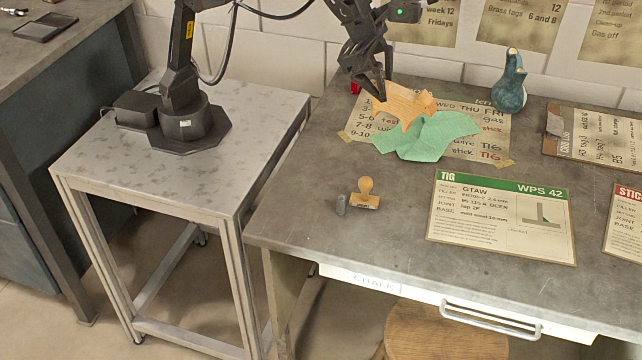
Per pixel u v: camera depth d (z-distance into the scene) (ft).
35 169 4.955
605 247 3.493
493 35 4.618
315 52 5.333
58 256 5.281
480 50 4.755
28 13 5.169
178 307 6.173
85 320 5.981
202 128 4.273
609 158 4.124
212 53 5.760
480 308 3.450
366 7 2.738
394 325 4.274
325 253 3.518
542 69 4.687
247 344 4.909
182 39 3.746
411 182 3.993
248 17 5.321
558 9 4.302
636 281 3.301
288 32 5.282
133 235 6.994
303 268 5.006
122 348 5.802
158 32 5.813
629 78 4.484
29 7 5.267
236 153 4.213
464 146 4.282
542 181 3.973
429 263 3.439
